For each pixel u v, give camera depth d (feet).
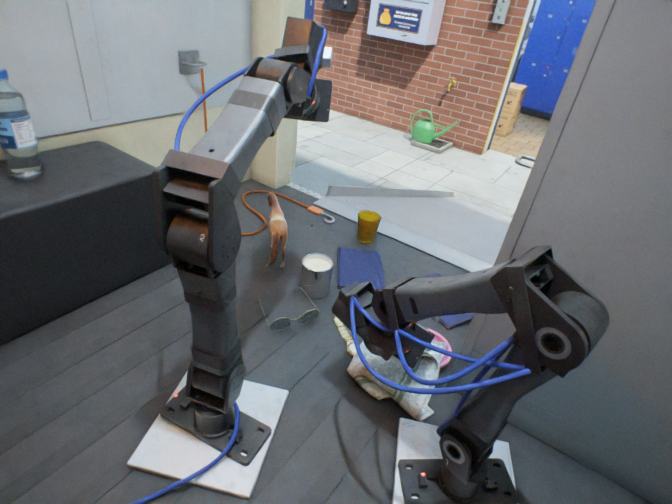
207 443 2.213
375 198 6.071
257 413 2.415
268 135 1.771
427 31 12.015
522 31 11.670
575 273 2.006
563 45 17.733
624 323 1.968
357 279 3.655
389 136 13.985
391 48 13.725
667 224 1.709
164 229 1.583
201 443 2.220
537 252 1.519
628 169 1.711
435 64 13.128
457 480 2.031
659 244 1.755
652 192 1.695
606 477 2.366
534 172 1.924
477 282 1.597
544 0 17.469
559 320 1.361
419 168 11.733
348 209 4.816
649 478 2.214
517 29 11.475
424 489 2.124
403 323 1.989
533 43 18.331
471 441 1.903
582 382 2.215
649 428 2.103
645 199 1.719
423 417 2.560
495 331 2.398
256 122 1.663
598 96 1.669
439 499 2.090
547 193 1.932
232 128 1.642
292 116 2.309
